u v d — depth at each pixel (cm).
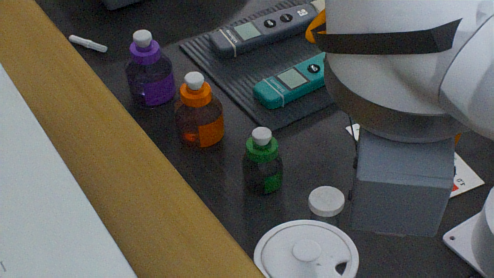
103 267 32.0
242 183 92.2
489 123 31.7
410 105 36.6
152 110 98.5
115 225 40.5
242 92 99.5
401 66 33.8
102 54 103.9
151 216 40.8
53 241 32.7
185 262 39.3
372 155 40.0
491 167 92.9
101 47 103.5
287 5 108.0
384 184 39.4
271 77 98.4
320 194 83.1
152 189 41.7
